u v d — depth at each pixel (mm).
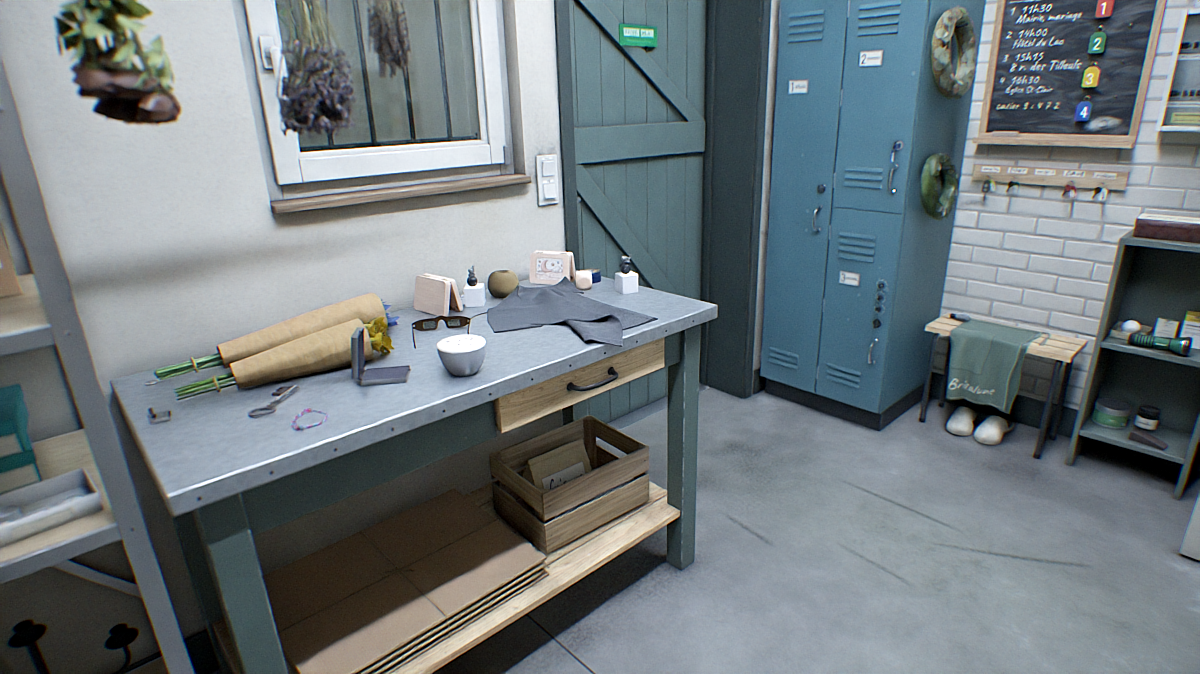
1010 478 2442
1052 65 2437
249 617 1104
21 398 1207
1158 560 1982
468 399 1276
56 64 1216
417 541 1738
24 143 851
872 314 2656
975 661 1653
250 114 1461
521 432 2242
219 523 1035
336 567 1645
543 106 1993
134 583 1518
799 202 2773
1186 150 2225
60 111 1236
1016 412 2845
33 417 1317
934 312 2926
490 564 1643
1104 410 2457
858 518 2240
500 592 1580
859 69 2445
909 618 1800
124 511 1034
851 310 2721
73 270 1307
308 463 1083
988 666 1636
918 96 2329
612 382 1594
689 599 1899
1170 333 2305
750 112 2733
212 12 1366
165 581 1565
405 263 1804
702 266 3140
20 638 1115
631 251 2762
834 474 2508
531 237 2078
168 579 1569
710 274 3116
